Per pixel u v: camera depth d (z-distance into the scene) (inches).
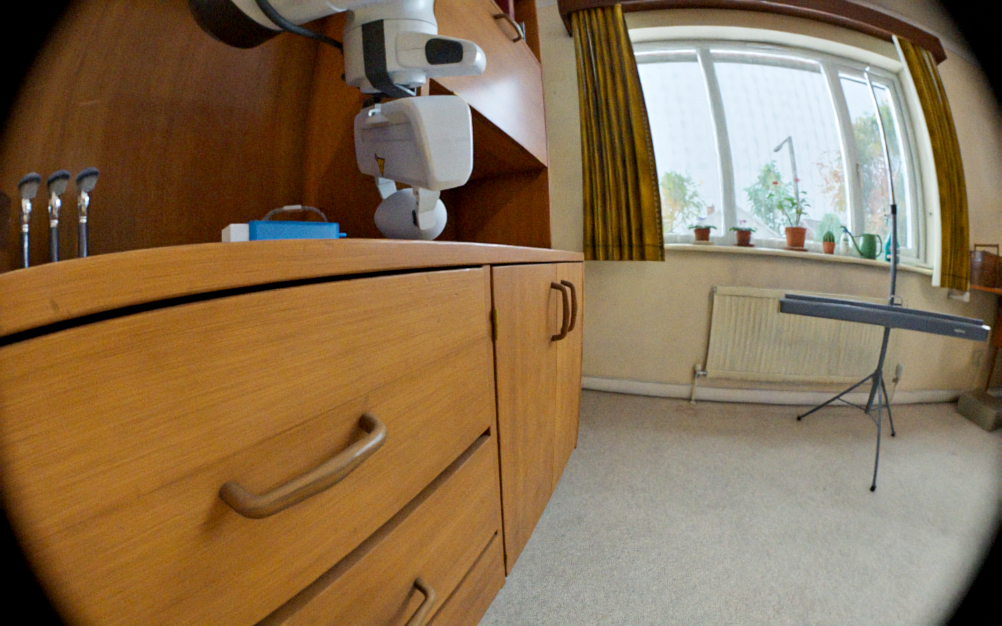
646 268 54.33
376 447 6.51
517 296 17.06
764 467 29.53
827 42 22.47
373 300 7.94
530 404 20.12
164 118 8.46
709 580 16.93
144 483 2.32
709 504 26.52
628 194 49.20
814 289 38.58
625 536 24.99
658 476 33.62
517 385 17.79
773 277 42.70
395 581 8.19
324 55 16.83
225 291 15.21
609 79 42.74
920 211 22.11
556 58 52.25
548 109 56.10
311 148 18.63
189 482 3.19
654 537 24.01
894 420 24.73
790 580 12.86
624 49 39.94
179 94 8.75
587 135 48.30
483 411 14.10
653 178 45.53
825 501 19.28
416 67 7.14
